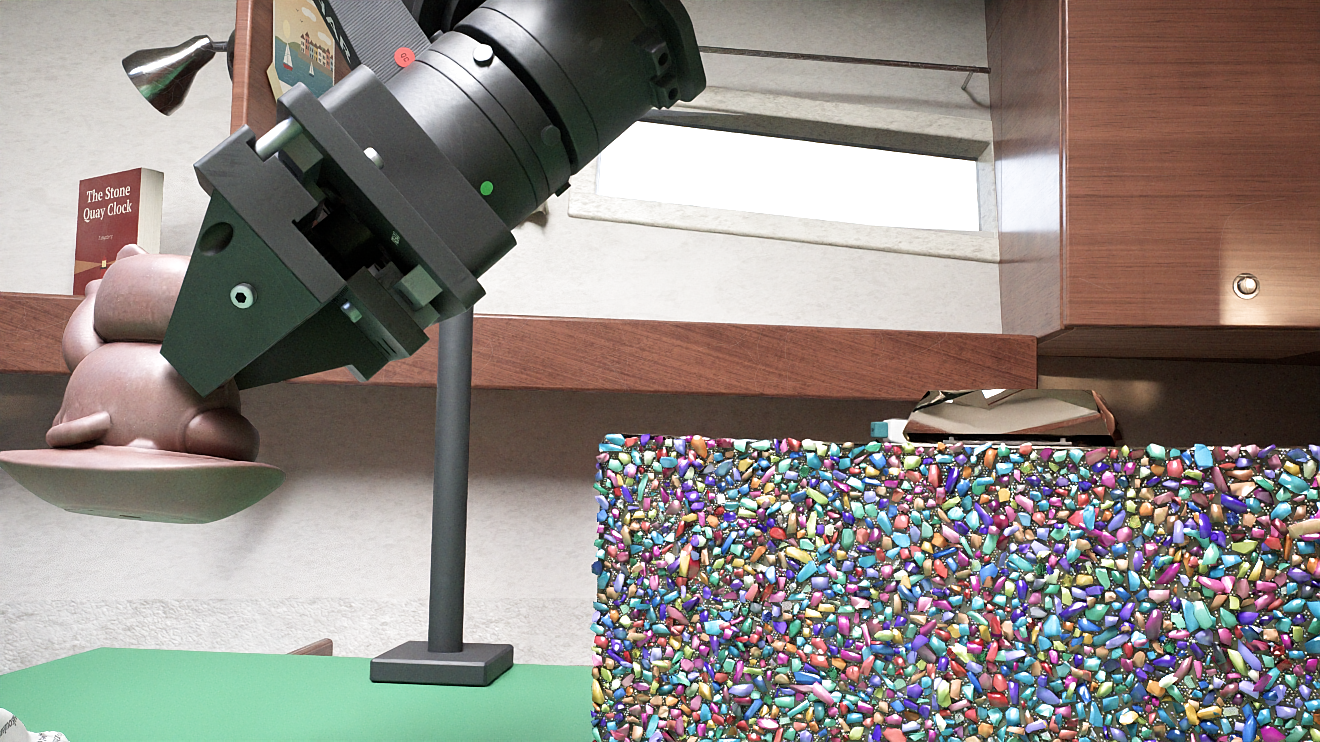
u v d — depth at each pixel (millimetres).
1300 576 238
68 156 1290
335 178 307
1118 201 1135
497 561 1282
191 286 296
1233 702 242
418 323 324
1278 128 1126
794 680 285
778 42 1519
